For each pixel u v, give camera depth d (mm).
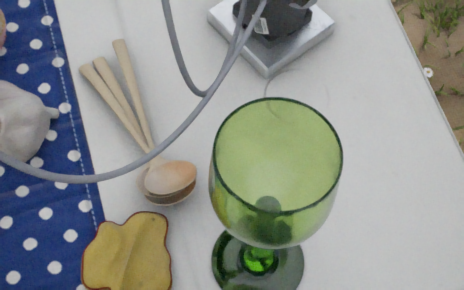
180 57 506
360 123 728
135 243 649
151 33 766
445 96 1634
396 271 662
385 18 786
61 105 723
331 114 731
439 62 1673
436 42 1697
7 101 664
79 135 709
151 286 638
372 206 689
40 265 651
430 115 735
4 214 671
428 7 1741
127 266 634
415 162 711
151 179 670
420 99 743
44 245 659
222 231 672
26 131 655
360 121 729
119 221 673
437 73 1660
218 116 725
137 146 707
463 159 715
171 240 666
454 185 702
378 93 744
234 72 749
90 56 750
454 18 1730
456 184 703
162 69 747
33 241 660
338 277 657
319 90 743
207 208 682
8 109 662
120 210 677
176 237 668
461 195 698
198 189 690
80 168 694
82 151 702
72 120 716
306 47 755
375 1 796
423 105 740
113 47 737
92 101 727
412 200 694
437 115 736
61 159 697
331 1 793
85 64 736
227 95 736
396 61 762
